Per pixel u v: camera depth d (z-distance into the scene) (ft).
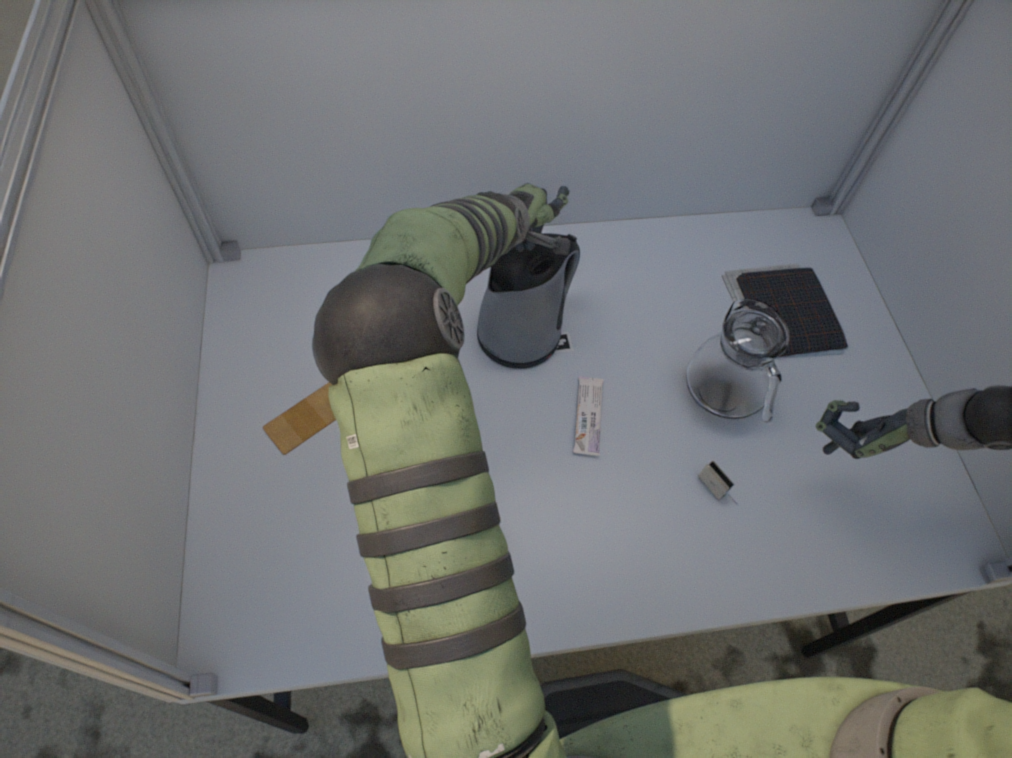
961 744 1.933
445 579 1.457
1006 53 3.390
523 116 3.935
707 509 3.772
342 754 5.277
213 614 3.392
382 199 4.323
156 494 3.261
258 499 3.692
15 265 2.273
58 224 2.582
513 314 3.797
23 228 2.340
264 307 4.299
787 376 4.214
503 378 4.122
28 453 2.246
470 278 2.184
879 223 4.503
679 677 5.656
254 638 3.346
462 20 3.392
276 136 3.816
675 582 3.569
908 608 4.372
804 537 3.716
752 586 3.575
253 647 3.326
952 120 3.792
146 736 5.271
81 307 2.705
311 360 4.126
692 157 4.377
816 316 4.369
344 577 3.510
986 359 3.733
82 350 2.681
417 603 1.452
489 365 4.162
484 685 1.448
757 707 2.349
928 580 3.625
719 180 4.584
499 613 1.506
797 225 4.830
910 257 4.247
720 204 4.785
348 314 1.524
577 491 3.792
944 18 3.634
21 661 5.486
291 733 5.332
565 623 3.446
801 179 4.679
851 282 4.599
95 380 2.765
